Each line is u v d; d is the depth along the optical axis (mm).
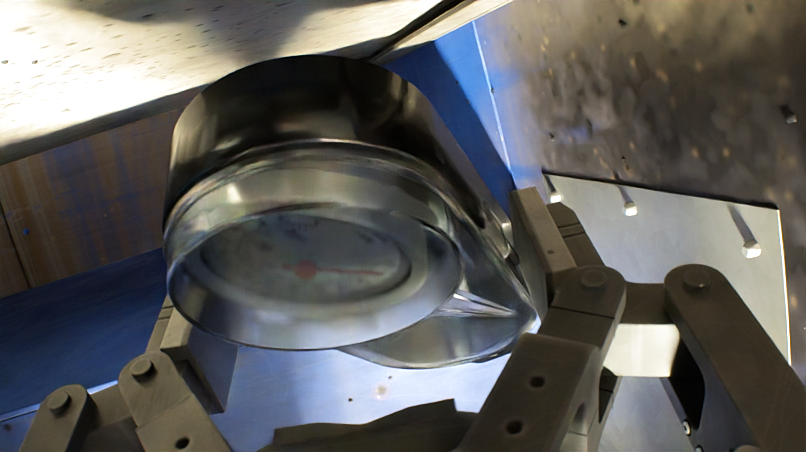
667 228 223
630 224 249
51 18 136
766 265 175
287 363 316
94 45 182
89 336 397
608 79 233
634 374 115
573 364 91
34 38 148
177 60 266
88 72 222
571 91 264
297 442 97
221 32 232
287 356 316
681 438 252
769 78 153
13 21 127
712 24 168
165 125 722
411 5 304
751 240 178
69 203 706
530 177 336
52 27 144
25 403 291
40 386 314
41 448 103
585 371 91
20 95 218
